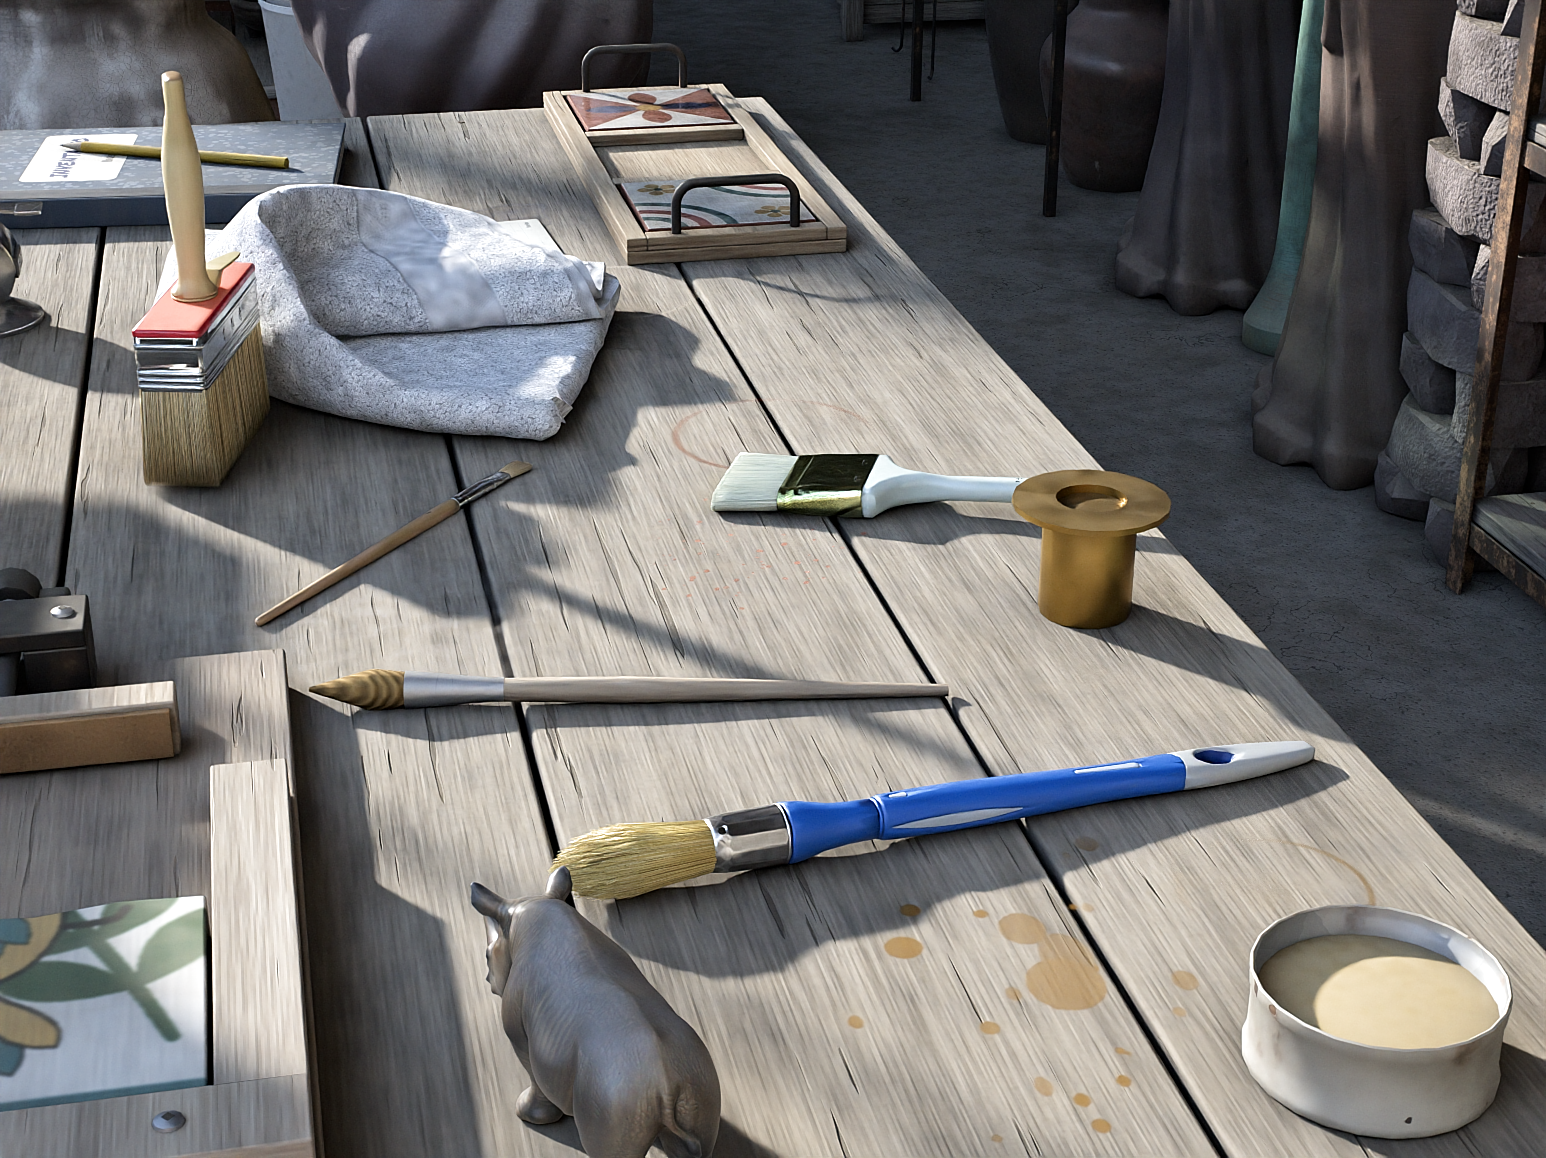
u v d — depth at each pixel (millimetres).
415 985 705
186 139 1023
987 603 947
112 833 753
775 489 1026
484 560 987
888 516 1027
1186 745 841
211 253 1152
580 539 1003
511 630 923
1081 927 746
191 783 782
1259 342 3755
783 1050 677
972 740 849
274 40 3366
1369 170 3166
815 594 954
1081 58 4470
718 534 1008
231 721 821
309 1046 651
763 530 1012
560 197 1482
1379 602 2926
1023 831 798
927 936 730
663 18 6089
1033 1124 647
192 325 1022
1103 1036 684
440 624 928
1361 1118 640
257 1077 615
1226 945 726
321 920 737
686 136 1572
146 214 1418
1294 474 3303
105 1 2665
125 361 1202
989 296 4020
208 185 1436
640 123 1585
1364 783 817
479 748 837
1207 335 3841
